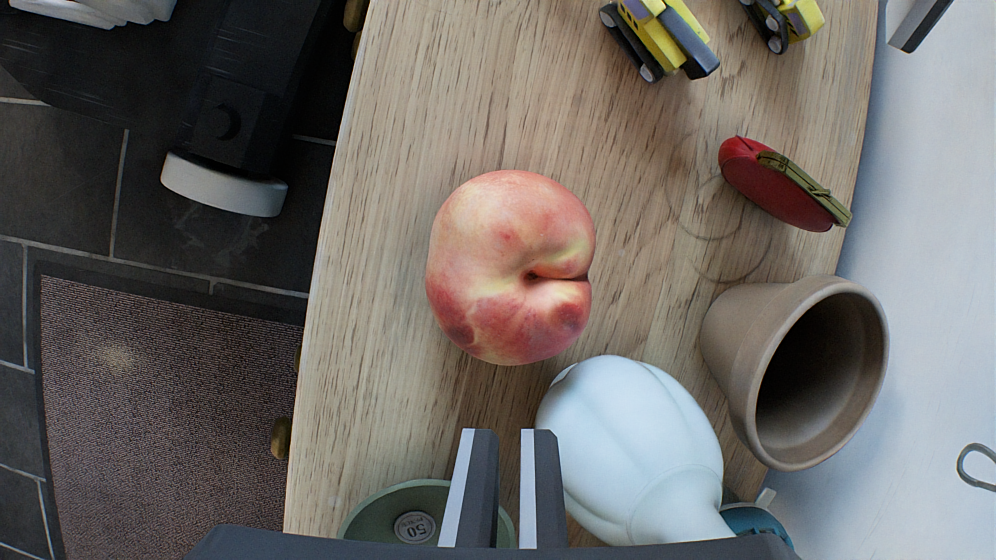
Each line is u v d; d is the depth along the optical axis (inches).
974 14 10.63
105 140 34.43
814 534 14.87
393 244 13.00
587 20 12.54
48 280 35.44
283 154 33.62
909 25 5.62
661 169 13.68
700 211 14.11
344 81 36.77
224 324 38.78
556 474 4.93
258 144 29.37
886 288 14.20
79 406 37.95
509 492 15.02
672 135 13.53
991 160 10.53
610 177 13.50
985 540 8.84
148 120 28.89
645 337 14.64
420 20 11.94
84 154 34.30
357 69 12.00
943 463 10.92
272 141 30.02
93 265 36.20
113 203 35.59
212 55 28.02
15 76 26.19
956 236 11.73
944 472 10.81
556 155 13.17
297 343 40.03
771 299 12.06
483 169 12.96
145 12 14.27
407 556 3.24
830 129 14.30
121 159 35.06
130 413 38.88
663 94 13.25
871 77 14.25
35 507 39.17
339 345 13.31
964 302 11.25
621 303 14.29
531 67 12.60
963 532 9.60
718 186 14.05
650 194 13.77
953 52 11.66
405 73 12.17
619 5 11.49
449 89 12.42
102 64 27.46
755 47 13.36
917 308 12.90
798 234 14.83
